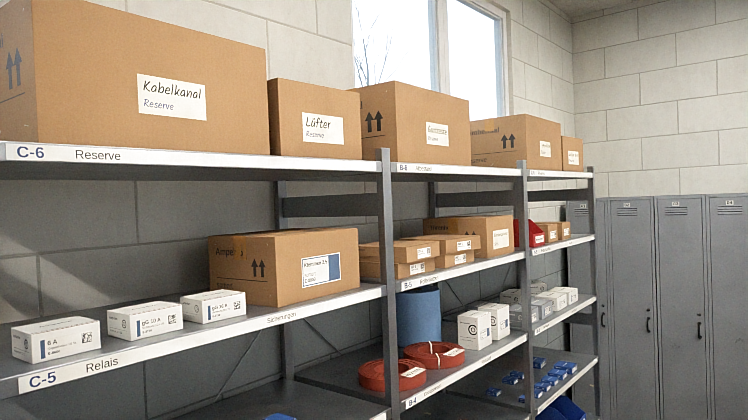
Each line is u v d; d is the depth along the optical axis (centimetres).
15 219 123.9
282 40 189.4
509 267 333.3
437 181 254.5
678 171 389.2
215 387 165.2
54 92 88.1
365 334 222.4
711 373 342.4
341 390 171.3
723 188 371.9
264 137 124.3
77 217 134.6
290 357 184.0
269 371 182.1
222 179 156.3
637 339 369.8
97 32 93.9
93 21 93.4
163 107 103.8
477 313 213.3
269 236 126.5
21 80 89.3
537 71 375.1
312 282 134.4
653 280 361.8
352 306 216.3
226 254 135.3
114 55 96.3
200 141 110.4
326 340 202.1
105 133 94.7
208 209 164.5
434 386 170.6
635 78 405.0
